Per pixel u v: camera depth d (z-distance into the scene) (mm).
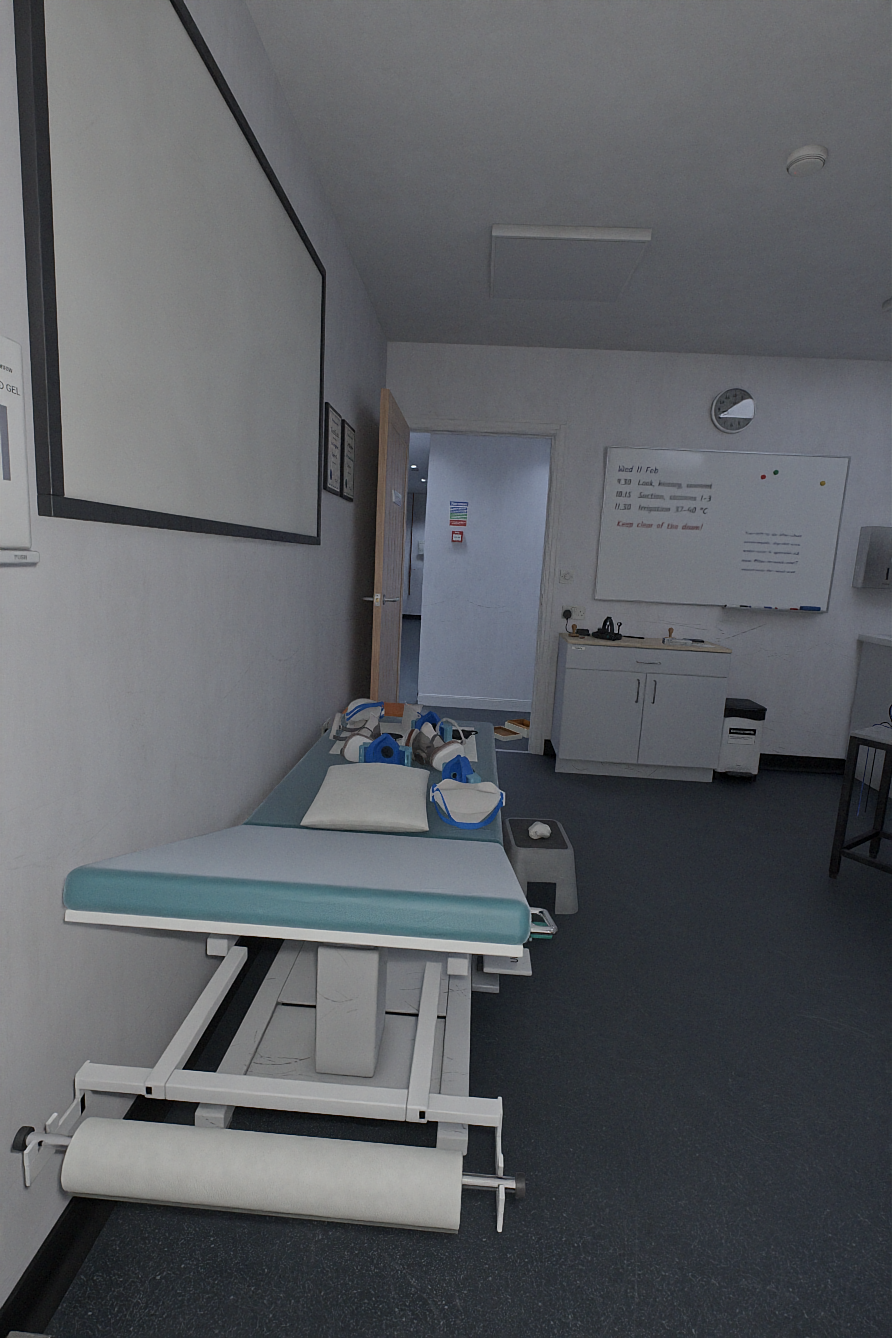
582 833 2987
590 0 1470
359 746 1990
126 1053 1264
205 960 1634
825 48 1568
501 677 5384
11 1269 961
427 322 3519
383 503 3107
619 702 3716
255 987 1815
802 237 2440
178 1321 1023
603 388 3840
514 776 3740
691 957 2067
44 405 892
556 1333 1034
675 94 1745
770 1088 1553
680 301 3072
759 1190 1293
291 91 1812
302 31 1601
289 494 2049
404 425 3653
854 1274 1146
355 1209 792
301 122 1940
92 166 970
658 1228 1208
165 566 1302
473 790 1692
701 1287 1112
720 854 2842
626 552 3972
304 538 2224
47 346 884
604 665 3687
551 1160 1334
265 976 1864
